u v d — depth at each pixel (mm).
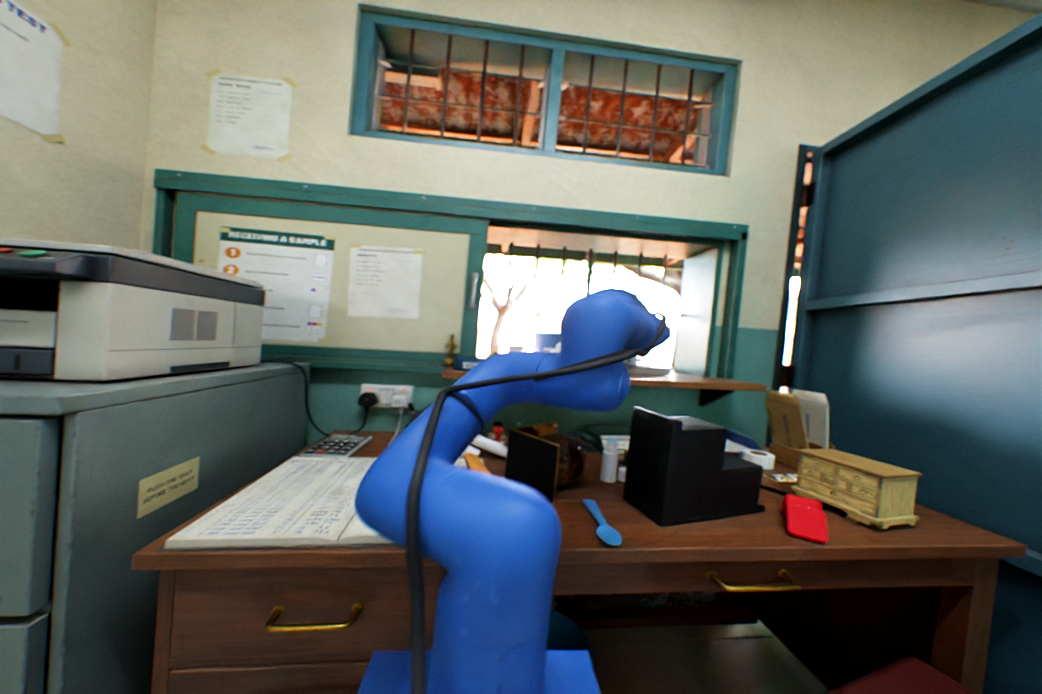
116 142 907
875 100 1218
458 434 346
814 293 1158
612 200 1133
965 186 803
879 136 1005
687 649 1032
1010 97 742
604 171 1127
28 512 405
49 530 423
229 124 1007
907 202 918
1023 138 718
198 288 636
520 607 215
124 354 515
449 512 235
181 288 601
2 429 400
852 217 1063
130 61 923
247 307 773
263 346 1004
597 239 1165
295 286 1011
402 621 495
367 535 485
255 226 995
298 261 1010
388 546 484
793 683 942
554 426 821
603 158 1145
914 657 622
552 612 890
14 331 476
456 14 1063
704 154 1248
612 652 1008
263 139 1018
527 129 1898
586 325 354
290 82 1019
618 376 352
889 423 913
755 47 1166
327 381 1060
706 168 1213
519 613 216
